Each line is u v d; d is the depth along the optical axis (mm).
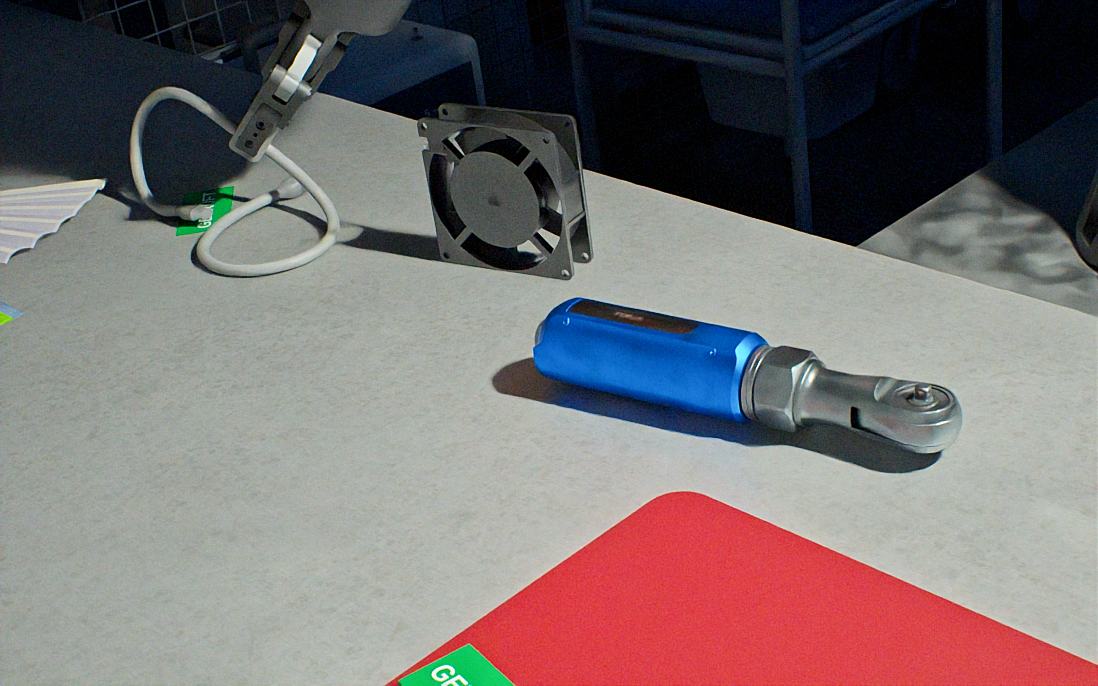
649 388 851
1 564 828
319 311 1014
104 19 3135
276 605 770
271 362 967
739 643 701
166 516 845
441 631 738
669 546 763
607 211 1082
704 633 709
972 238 1272
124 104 1372
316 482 853
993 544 741
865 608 710
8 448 923
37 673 751
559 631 722
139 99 1377
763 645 698
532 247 1052
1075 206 1295
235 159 1240
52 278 1103
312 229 1117
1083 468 781
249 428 907
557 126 985
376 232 1100
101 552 825
